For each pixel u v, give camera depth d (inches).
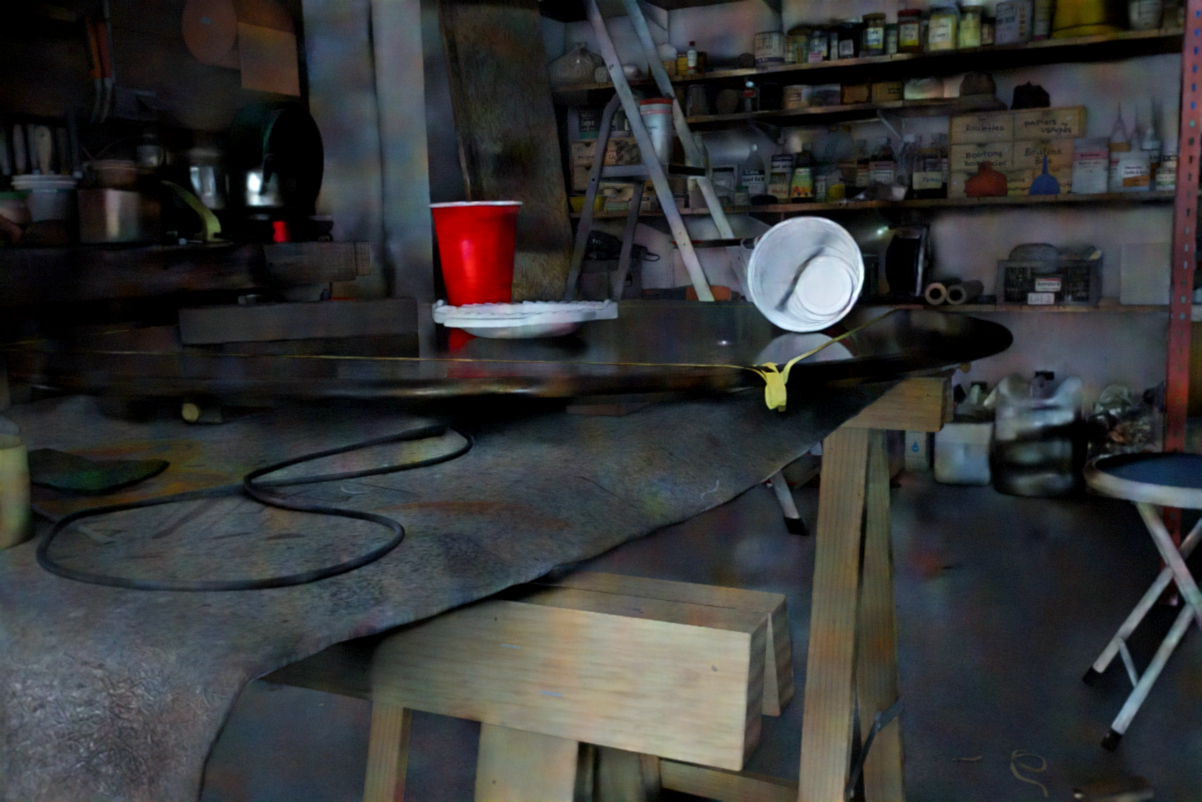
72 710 13.15
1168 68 144.50
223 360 31.64
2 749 13.35
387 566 16.77
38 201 97.42
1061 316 154.45
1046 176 140.44
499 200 148.68
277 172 108.56
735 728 15.99
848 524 42.61
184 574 16.56
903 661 89.14
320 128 141.63
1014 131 146.58
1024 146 146.24
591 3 130.38
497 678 17.70
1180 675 85.10
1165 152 140.92
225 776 72.98
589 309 35.25
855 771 42.66
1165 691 82.29
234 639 13.57
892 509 136.94
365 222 150.39
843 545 42.61
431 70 149.25
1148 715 78.39
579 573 19.11
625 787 19.76
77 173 107.75
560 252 162.40
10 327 80.10
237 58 118.21
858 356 28.49
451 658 18.09
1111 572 110.31
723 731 16.06
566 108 183.29
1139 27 130.79
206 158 123.91
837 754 41.83
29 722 13.32
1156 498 69.58
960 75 155.83
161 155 105.54
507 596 18.00
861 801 52.69
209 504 21.15
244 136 125.31
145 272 88.35
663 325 39.54
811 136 166.34
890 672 48.94
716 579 111.28
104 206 94.50
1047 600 102.63
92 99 110.52
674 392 26.36
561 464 23.73
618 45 178.04
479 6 148.68
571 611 17.28
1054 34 136.52
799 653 91.36
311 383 26.66
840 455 43.05
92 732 12.89
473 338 36.44
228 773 73.38
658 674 16.57
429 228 150.70
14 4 97.43
